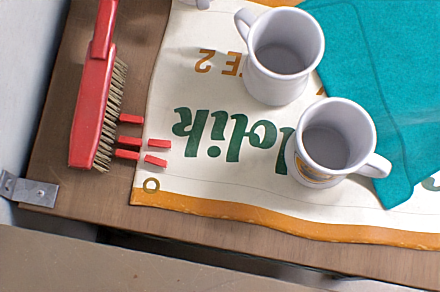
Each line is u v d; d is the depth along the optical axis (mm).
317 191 815
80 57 851
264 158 820
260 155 821
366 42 855
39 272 713
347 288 1555
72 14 863
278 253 799
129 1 868
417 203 812
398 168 809
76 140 766
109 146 826
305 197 813
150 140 811
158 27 861
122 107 837
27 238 721
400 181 814
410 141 792
